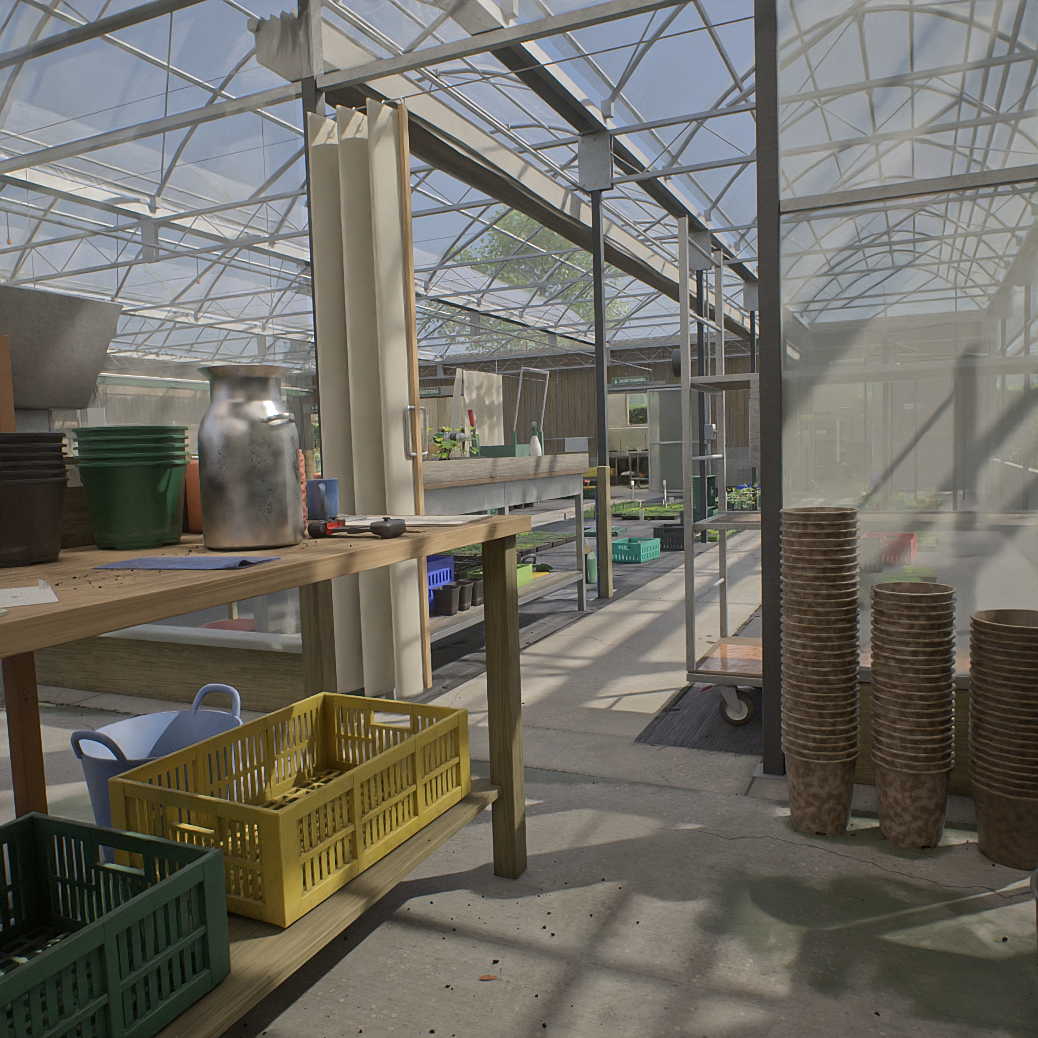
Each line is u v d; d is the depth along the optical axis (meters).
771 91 2.381
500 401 16.026
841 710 2.107
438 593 3.912
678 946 1.701
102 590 1.021
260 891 1.499
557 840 2.184
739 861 2.040
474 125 4.353
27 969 0.972
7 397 1.545
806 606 2.107
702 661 3.155
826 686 2.097
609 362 18.191
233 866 1.445
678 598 5.573
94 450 1.458
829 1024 1.455
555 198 5.341
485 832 2.244
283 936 1.384
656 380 17.944
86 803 2.517
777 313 2.429
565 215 5.587
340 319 3.003
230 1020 1.195
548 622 4.937
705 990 1.559
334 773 2.050
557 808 2.379
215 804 1.438
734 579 6.271
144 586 1.042
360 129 2.906
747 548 8.081
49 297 1.665
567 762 2.726
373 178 2.804
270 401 1.432
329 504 2.051
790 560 2.135
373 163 2.802
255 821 1.402
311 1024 1.501
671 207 7.745
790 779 2.197
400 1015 1.518
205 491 1.416
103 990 1.077
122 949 1.104
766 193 2.412
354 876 1.553
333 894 1.513
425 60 2.819
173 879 1.172
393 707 1.986
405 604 2.941
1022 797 1.909
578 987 1.582
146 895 1.129
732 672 2.990
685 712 3.190
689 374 2.934
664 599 5.555
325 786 1.485
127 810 1.545
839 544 2.076
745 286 11.125
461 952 1.706
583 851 2.119
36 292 1.639
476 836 2.222
